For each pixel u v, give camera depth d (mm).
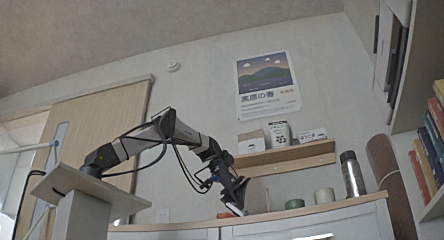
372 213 767
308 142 1401
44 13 2012
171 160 1656
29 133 3166
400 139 739
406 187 657
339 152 1426
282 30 2116
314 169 1408
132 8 2060
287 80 1803
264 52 2013
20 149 1099
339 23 2022
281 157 1434
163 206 1486
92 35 2213
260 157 1428
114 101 2022
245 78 1900
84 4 1998
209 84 1952
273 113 1678
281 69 1871
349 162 979
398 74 617
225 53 2106
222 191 1133
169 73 2126
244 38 2161
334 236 758
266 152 1405
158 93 2024
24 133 3168
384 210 757
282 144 1443
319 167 1407
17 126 2415
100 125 1909
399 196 1001
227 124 1715
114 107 1982
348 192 932
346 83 1677
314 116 1597
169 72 2133
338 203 823
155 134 936
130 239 904
